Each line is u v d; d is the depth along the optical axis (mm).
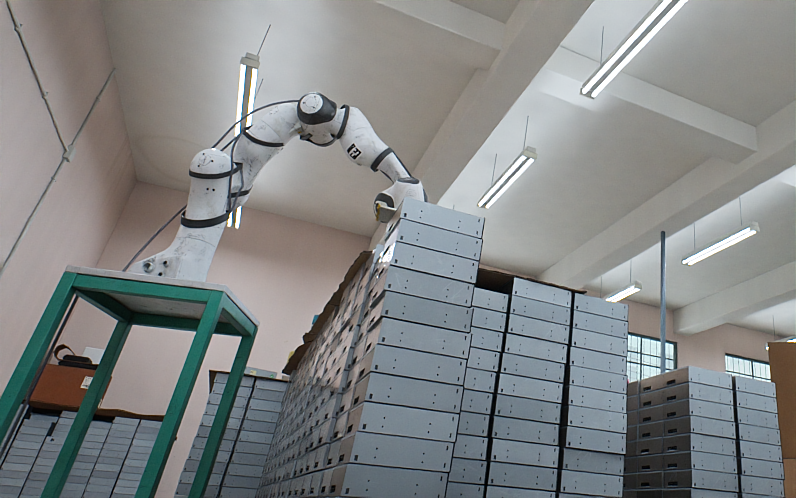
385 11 4242
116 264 6868
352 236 8281
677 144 5973
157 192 7358
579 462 1448
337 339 1587
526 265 8978
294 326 7491
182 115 6024
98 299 1641
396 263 1138
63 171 5055
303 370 2248
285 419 2399
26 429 4410
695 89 5223
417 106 5666
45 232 5089
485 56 4592
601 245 7702
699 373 1871
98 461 4637
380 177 6897
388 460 1001
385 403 1041
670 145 5995
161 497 6253
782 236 7636
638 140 5950
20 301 5031
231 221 6978
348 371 1289
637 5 4429
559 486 1410
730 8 4404
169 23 4875
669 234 6863
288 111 2010
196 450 2764
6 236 4414
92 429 4693
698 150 5546
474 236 1235
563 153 6234
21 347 5371
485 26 4549
